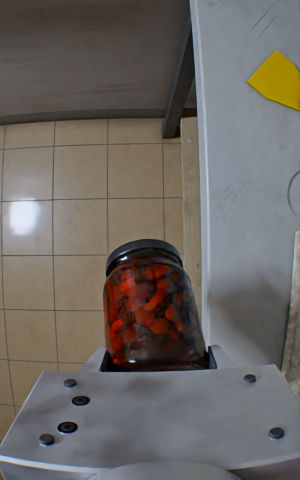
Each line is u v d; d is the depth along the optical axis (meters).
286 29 0.394
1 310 1.261
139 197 1.284
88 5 0.585
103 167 1.280
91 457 0.109
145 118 1.288
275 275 0.390
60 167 1.274
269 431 0.117
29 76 0.885
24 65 0.816
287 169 0.391
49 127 1.273
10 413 1.257
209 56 0.389
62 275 1.271
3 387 1.257
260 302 0.389
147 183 1.285
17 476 0.104
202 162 0.404
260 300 0.389
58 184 1.273
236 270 0.388
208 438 0.119
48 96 1.040
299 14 0.395
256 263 0.389
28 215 1.268
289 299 0.390
